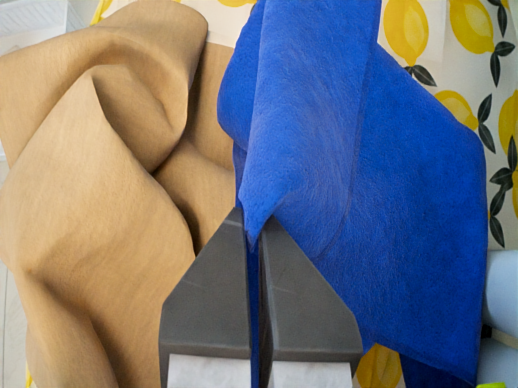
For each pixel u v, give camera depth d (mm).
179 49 218
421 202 237
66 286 179
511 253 213
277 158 178
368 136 242
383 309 226
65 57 207
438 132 238
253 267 203
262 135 187
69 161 170
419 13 257
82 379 162
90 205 167
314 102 208
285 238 165
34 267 161
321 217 192
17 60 206
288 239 164
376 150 240
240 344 123
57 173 169
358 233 216
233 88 233
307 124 194
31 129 222
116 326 198
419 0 257
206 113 259
